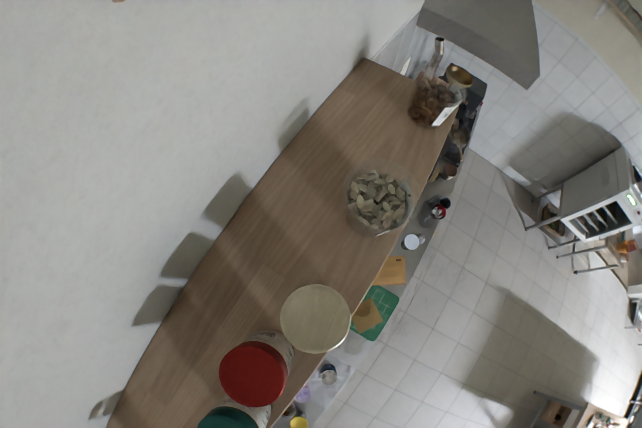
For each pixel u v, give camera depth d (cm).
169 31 12.6
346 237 37.0
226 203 34.5
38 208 9.8
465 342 190.5
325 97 44.5
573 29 78.4
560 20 81.6
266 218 38.0
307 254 36.3
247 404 20.5
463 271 211.6
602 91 91.2
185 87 17.2
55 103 8.3
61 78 7.9
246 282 35.1
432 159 40.9
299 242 36.8
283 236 37.1
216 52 17.7
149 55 12.5
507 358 180.9
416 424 167.2
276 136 36.9
